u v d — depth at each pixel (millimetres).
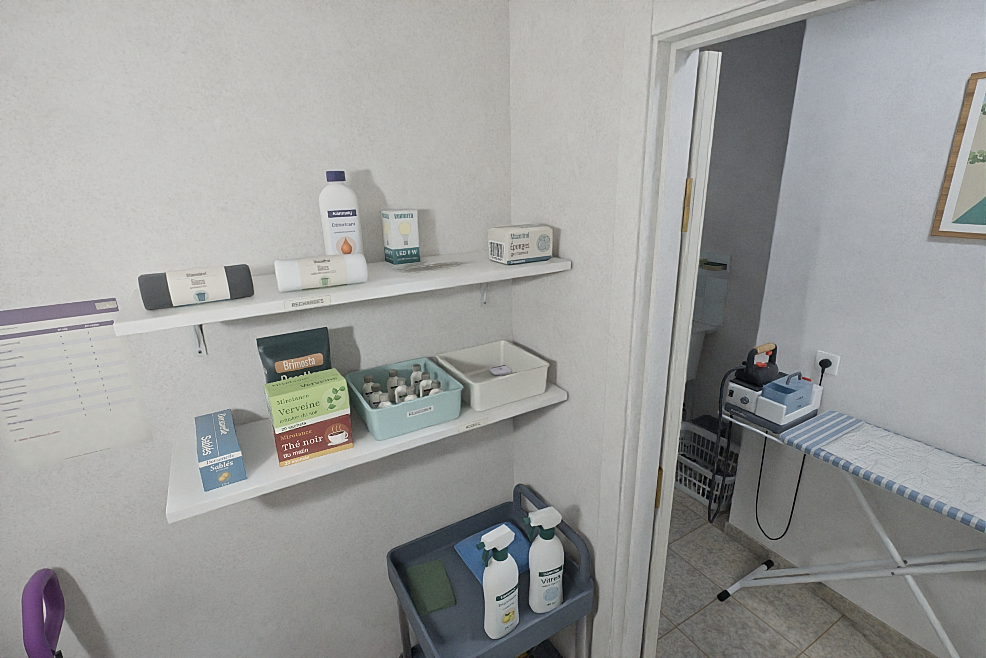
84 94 781
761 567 2268
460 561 1299
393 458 1252
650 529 1134
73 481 907
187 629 1090
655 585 1206
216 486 820
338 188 926
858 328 1828
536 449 1342
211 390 989
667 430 1067
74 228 816
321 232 1020
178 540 1031
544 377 1128
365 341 1132
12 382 825
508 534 1031
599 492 1125
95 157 807
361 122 1005
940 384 1643
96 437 907
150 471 969
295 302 780
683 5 721
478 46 1090
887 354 1761
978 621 1665
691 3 709
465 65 1086
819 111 1816
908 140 1605
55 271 818
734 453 2884
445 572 1253
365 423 1002
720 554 2387
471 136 1137
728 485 2728
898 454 1621
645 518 1111
